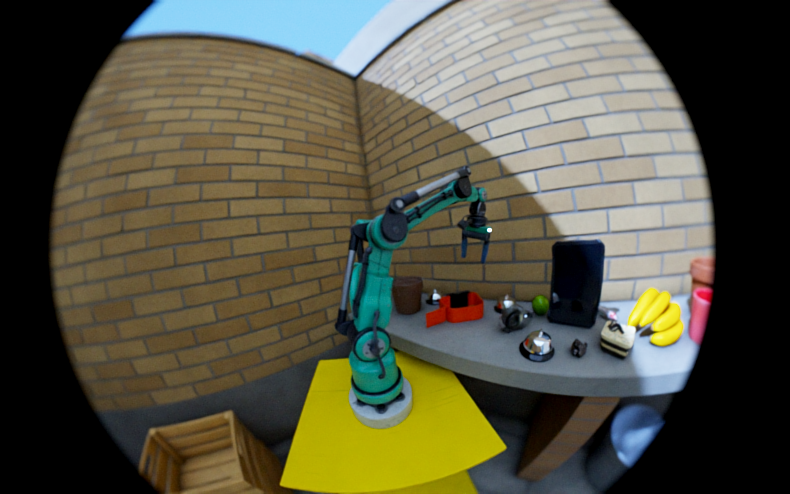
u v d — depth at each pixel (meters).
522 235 0.436
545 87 0.245
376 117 0.819
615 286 0.195
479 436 0.152
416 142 0.673
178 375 0.222
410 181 0.735
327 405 0.280
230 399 0.339
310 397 0.302
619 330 0.097
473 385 0.582
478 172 0.511
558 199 0.331
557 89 0.216
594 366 0.105
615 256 0.200
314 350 0.653
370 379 0.235
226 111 0.394
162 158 0.238
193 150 0.331
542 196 0.368
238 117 0.440
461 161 0.549
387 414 0.222
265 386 0.461
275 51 0.472
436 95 0.545
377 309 0.261
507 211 0.462
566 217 0.319
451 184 0.329
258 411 0.400
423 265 0.748
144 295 0.200
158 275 0.253
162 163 0.242
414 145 0.684
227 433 0.222
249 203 0.516
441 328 0.433
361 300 0.266
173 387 0.187
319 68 0.696
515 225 0.450
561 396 0.198
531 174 0.380
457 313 0.440
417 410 0.253
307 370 0.609
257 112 0.497
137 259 0.191
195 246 0.366
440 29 0.392
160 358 0.190
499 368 0.234
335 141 0.801
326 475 0.108
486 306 0.493
